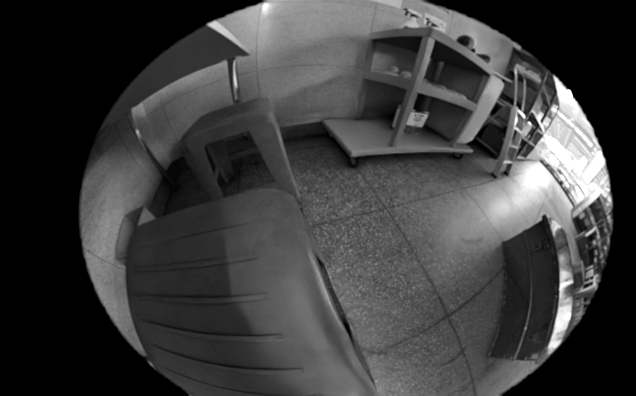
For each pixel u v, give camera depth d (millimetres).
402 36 229
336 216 661
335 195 724
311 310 94
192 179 716
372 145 728
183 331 54
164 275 83
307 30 263
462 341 353
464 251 612
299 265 113
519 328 234
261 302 93
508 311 371
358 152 691
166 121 395
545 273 276
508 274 512
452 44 170
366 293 493
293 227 131
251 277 104
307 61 491
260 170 785
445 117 818
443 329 402
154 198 480
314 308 95
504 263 574
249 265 109
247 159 837
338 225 638
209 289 91
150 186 450
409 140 821
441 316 439
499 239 668
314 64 523
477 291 495
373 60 556
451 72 510
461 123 697
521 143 1765
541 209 971
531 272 362
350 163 868
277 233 127
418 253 595
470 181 934
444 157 1067
